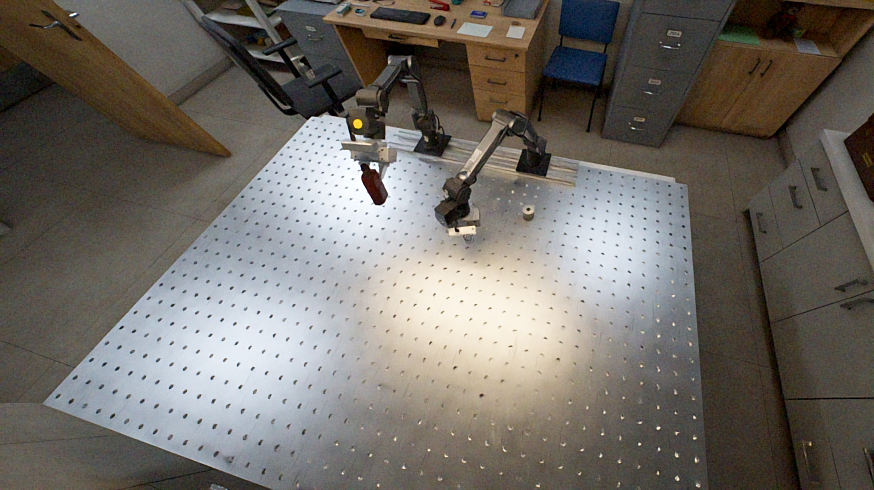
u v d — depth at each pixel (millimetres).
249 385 924
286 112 2066
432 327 1018
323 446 844
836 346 1233
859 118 1823
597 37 2340
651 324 1024
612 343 991
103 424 871
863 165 1323
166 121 2161
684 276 1117
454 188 936
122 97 2036
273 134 2547
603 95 2839
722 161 2386
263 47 2996
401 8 2235
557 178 1329
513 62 2080
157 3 2494
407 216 1259
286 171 1392
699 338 1669
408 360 963
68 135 2538
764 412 1483
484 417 881
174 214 2109
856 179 1326
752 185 2255
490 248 1179
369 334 1005
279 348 982
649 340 996
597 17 2244
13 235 2017
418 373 943
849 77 1957
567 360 963
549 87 2905
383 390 918
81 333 1680
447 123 2624
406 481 804
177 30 2645
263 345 986
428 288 1091
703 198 2189
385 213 1267
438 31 2054
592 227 1231
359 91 858
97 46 1659
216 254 1167
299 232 1217
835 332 1250
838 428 1158
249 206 1285
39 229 2042
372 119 839
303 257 1157
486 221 1246
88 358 965
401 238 1202
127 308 1755
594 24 2280
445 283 1101
